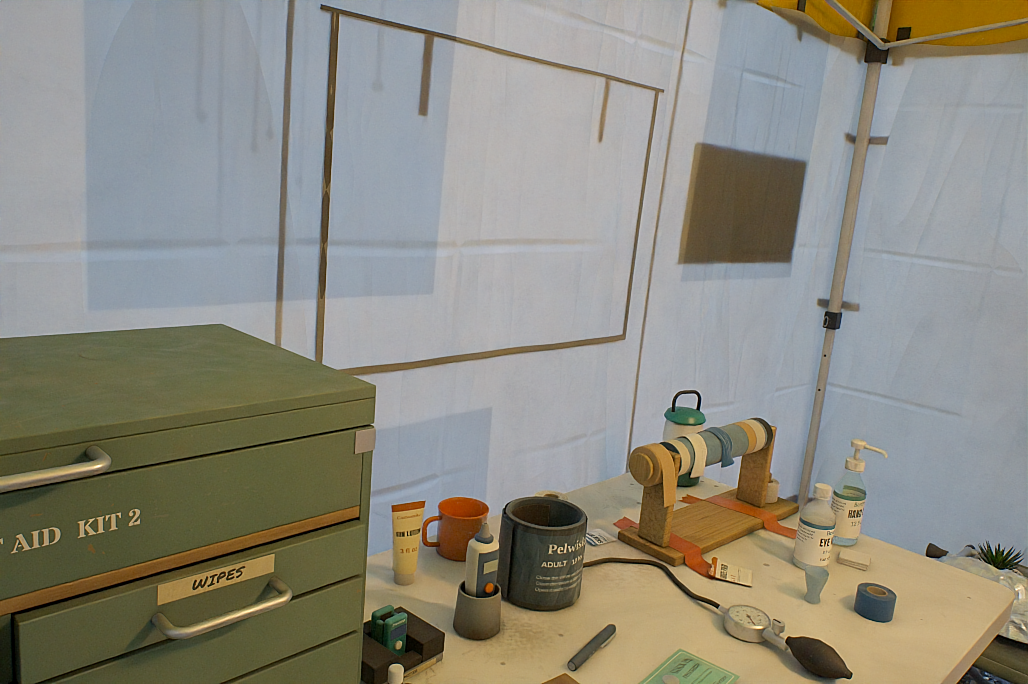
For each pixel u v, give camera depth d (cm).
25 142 98.5
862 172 259.6
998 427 241.2
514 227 163.1
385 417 148.4
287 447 70.1
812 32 227.6
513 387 173.2
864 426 268.7
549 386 180.5
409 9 133.2
